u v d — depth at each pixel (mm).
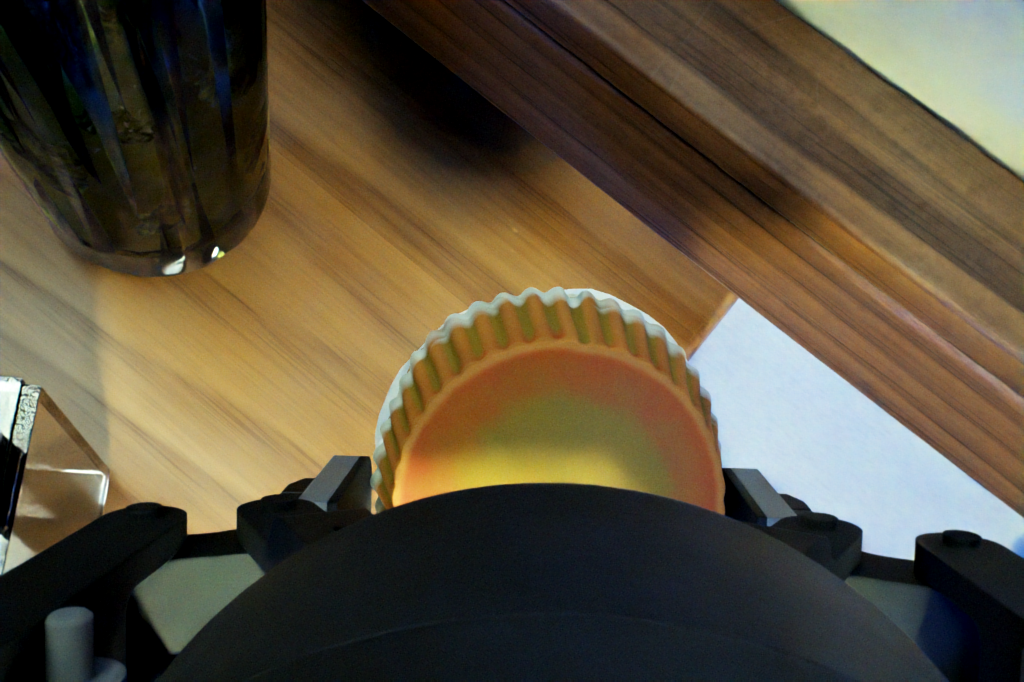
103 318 305
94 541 151
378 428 216
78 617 124
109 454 293
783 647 58
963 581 145
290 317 313
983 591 140
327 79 340
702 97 235
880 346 252
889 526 425
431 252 326
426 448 180
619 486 183
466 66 279
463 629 56
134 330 305
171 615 160
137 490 291
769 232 248
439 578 65
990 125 253
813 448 418
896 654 68
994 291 229
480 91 284
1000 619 136
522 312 194
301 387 306
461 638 55
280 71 338
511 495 81
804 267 249
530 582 62
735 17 258
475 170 337
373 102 339
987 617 139
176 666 75
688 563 68
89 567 140
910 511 406
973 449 259
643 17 254
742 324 385
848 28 258
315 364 309
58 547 148
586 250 333
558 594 60
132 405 298
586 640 54
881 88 257
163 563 156
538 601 59
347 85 340
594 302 199
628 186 271
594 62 243
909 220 246
